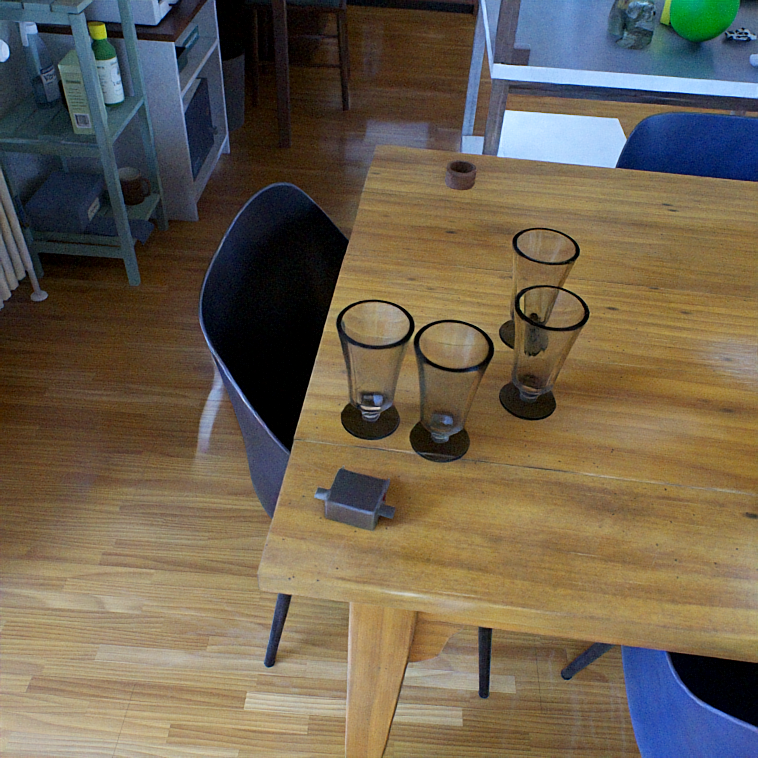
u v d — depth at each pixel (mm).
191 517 1631
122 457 1747
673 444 826
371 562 692
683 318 1001
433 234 1126
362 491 717
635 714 888
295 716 1325
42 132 1966
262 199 1130
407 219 1155
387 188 1225
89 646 1401
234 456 1767
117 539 1579
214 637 1428
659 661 821
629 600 677
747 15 2039
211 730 1300
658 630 662
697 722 723
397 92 3465
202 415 1862
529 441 818
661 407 869
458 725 1328
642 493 771
